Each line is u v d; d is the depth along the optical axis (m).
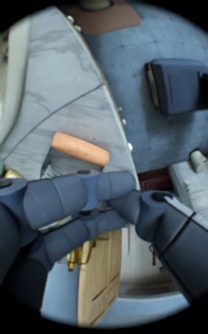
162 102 0.565
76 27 0.076
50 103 0.100
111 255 0.614
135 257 1.446
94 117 0.117
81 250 0.170
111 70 0.565
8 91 0.064
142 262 1.299
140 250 1.526
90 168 0.202
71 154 0.130
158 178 1.734
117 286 0.494
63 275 0.289
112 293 0.372
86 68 0.069
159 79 0.432
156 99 0.616
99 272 0.394
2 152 0.177
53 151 0.169
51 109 0.106
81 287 0.214
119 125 0.125
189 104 0.479
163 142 1.095
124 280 1.078
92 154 0.134
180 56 0.311
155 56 0.398
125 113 0.876
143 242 1.634
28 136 0.141
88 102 0.101
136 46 0.360
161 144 1.123
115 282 0.495
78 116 0.116
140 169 1.552
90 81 0.081
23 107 0.098
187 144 1.055
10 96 0.071
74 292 0.236
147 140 1.103
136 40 0.311
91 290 0.227
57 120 0.120
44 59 0.053
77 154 0.130
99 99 0.098
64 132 0.136
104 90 0.090
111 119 0.118
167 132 0.977
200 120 0.746
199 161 0.958
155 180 1.795
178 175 1.237
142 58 0.442
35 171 0.233
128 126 0.987
